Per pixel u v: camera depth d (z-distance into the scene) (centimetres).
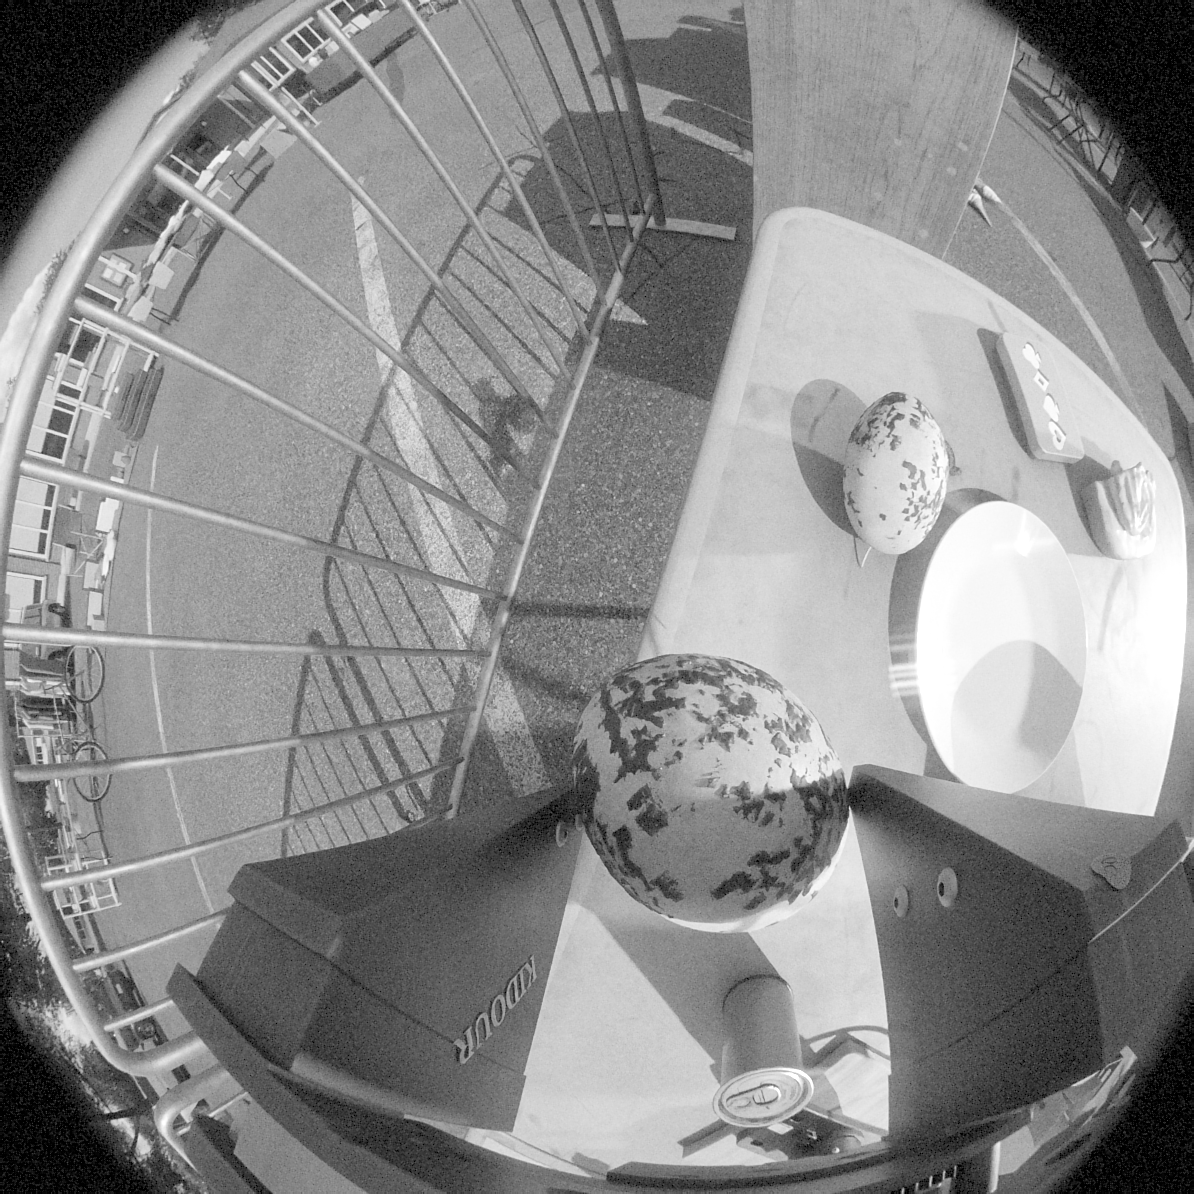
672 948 25.9
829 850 9.1
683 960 25.6
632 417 105.5
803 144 27.4
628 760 9.1
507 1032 6.3
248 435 155.9
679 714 9.1
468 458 117.3
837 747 24.1
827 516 24.9
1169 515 13.0
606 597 104.8
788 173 32.6
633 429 105.3
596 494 106.8
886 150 22.0
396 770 118.6
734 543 26.4
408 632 119.3
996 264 74.1
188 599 166.2
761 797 8.4
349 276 144.8
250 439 154.8
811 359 25.4
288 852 133.4
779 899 8.8
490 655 95.4
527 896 8.0
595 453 107.5
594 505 106.8
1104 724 17.0
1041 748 18.4
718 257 101.4
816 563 25.0
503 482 113.7
